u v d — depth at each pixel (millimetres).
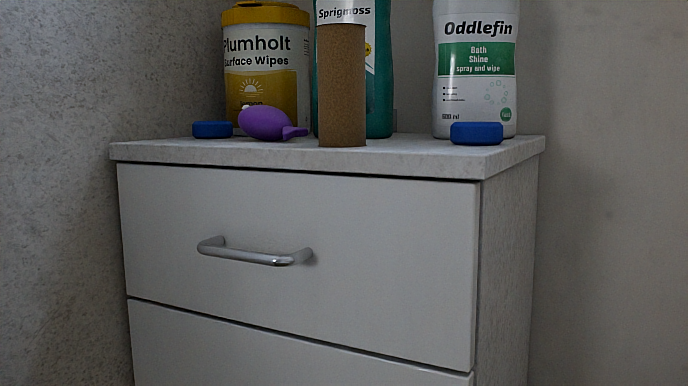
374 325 435
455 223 390
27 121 487
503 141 504
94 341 566
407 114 692
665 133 557
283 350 484
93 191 554
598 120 586
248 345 504
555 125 609
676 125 551
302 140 546
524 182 537
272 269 477
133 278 569
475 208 384
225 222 495
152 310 562
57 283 524
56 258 522
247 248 487
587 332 624
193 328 536
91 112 545
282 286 474
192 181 508
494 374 475
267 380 499
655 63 552
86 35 534
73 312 542
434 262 402
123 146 541
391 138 565
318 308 459
